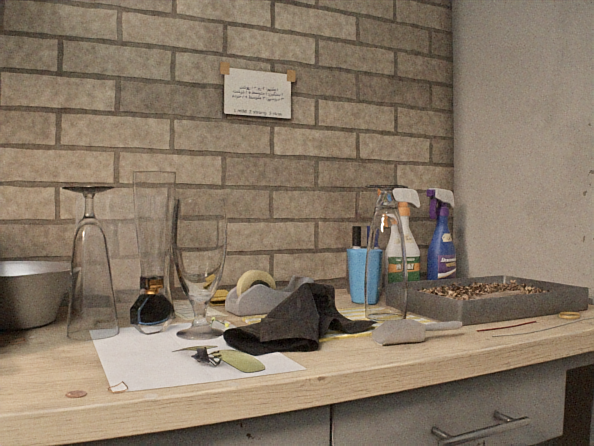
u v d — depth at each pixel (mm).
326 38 1232
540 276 1152
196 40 1100
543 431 782
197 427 551
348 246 1265
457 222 1389
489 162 1287
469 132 1347
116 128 1034
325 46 1232
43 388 525
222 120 1128
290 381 574
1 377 553
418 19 1347
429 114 1364
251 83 1145
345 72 1255
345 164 1258
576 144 1068
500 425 685
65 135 993
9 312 749
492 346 707
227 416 543
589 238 1042
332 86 1241
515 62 1208
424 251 1362
